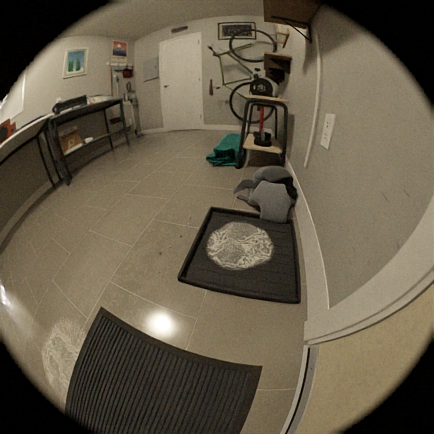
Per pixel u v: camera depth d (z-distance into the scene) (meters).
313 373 0.155
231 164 0.994
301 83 0.475
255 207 0.648
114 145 2.103
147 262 0.443
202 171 0.938
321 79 0.263
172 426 0.086
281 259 0.442
